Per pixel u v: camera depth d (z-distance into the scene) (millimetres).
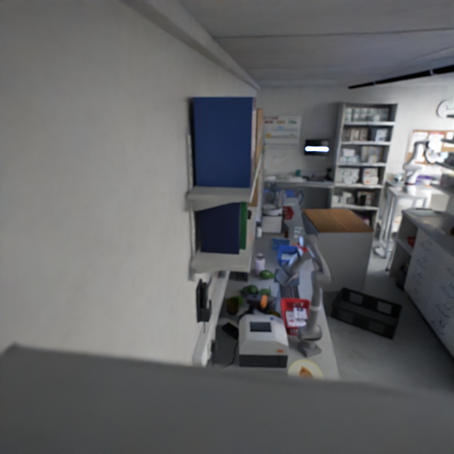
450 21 945
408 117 4884
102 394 301
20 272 364
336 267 3626
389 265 4354
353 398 297
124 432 266
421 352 2849
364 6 775
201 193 1052
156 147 776
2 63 328
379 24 956
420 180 5002
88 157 488
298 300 1907
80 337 491
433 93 4724
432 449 256
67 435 265
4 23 330
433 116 4834
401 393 302
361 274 3670
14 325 360
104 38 517
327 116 5033
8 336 353
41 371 327
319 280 1384
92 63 486
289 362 1542
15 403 293
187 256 1141
